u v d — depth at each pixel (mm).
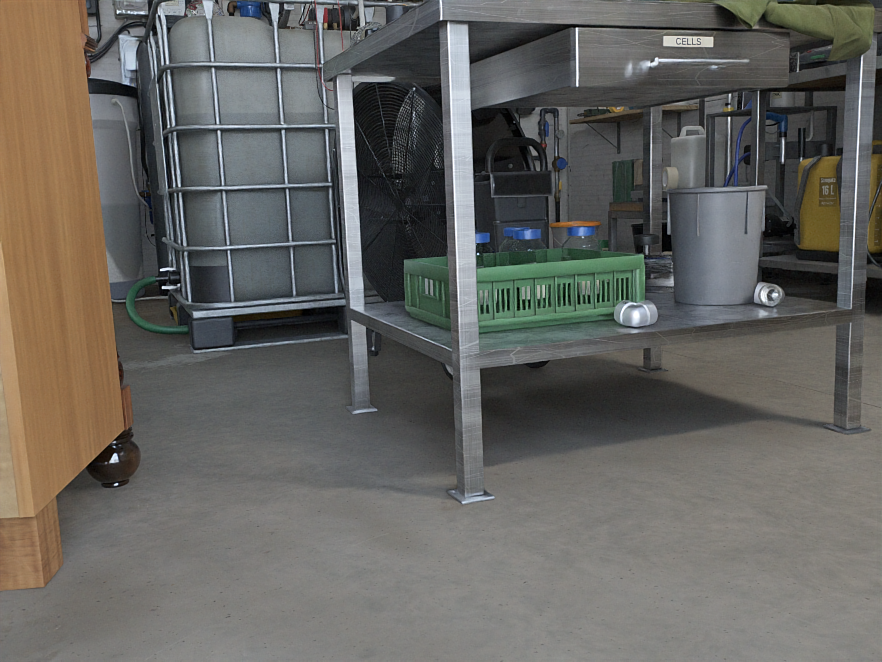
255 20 2858
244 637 1024
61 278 1298
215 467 1666
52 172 1286
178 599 1128
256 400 2192
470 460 1425
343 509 1418
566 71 1419
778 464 1553
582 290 1697
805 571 1136
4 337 1116
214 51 2779
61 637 1046
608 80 1408
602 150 5722
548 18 1350
